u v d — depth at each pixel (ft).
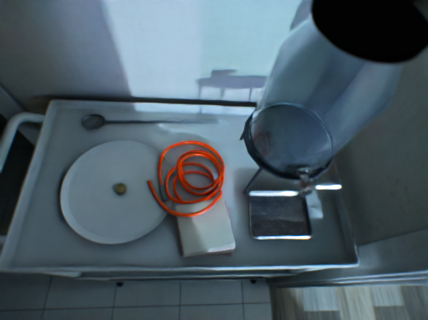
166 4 1.578
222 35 1.778
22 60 1.935
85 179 1.979
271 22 1.698
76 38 1.776
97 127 2.206
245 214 2.001
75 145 2.124
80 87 2.200
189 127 2.299
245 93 2.312
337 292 4.386
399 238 1.616
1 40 1.781
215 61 1.981
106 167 2.045
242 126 2.356
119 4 1.572
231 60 1.975
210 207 1.847
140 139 2.203
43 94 2.268
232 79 2.155
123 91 2.256
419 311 4.373
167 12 1.623
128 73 2.071
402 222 1.642
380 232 1.829
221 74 2.102
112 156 2.081
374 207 1.895
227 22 1.692
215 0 1.561
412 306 4.397
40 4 1.564
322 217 2.046
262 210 2.017
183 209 1.866
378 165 1.865
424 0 1.525
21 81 2.125
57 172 2.010
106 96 2.308
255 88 2.256
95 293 4.060
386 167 1.788
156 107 2.315
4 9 1.589
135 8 1.596
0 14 1.616
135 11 1.613
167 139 2.226
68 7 1.583
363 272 1.941
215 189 2.068
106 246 1.809
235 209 2.011
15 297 3.944
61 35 1.753
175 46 1.851
